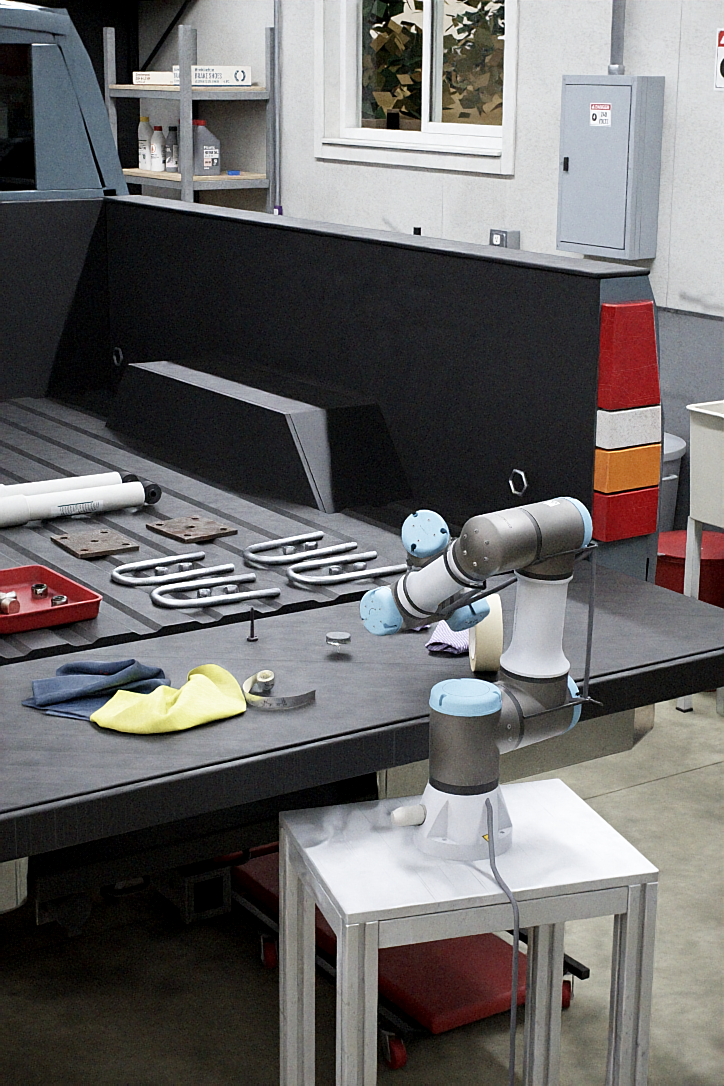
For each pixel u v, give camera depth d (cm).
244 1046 330.3
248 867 381.3
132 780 221.1
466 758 222.3
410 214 675.4
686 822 429.9
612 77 554.6
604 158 562.4
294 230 392.6
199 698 242.7
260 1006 344.4
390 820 235.6
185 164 727.6
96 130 474.1
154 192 848.9
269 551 324.9
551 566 223.7
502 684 229.0
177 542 330.4
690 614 289.8
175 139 762.1
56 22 461.0
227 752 230.1
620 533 322.3
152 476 382.7
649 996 226.1
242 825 281.2
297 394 384.0
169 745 232.3
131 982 352.9
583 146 569.9
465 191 644.7
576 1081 319.8
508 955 344.6
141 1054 327.3
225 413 383.7
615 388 313.8
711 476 479.1
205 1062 324.9
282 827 237.2
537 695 228.4
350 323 380.0
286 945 239.2
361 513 352.9
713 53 533.3
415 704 248.0
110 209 470.0
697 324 554.4
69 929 273.9
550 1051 256.4
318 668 262.4
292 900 237.6
